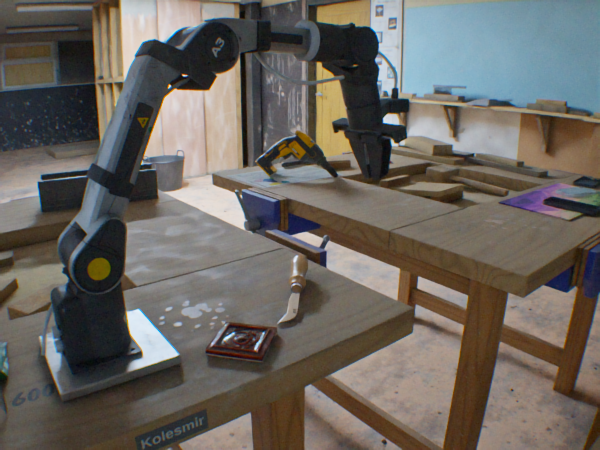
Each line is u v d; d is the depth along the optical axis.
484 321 1.051
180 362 0.571
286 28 0.610
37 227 1.110
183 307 0.719
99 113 5.868
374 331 0.664
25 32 7.998
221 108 5.694
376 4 4.085
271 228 1.369
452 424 1.178
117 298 0.551
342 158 1.812
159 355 0.566
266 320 0.683
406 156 2.044
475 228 1.088
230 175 1.651
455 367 1.964
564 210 1.225
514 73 3.241
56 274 0.937
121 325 0.560
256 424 0.803
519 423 1.596
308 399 1.783
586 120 2.612
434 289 2.712
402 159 1.971
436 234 1.048
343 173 1.685
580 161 2.989
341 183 1.532
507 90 3.316
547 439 1.500
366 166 0.798
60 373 0.518
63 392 0.485
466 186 1.703
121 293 0.561
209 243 0.994
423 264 1.194
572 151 3.021
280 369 0.568
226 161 5.918
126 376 0.529
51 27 7.441
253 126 5.804
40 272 0.944
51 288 0.808
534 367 1.929
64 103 8.837
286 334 0.646
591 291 0.979
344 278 0.825
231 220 4.004
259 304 0.731
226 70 0.548
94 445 0.431
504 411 1.668
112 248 0.515
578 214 1.188
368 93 0.717
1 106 8.081
